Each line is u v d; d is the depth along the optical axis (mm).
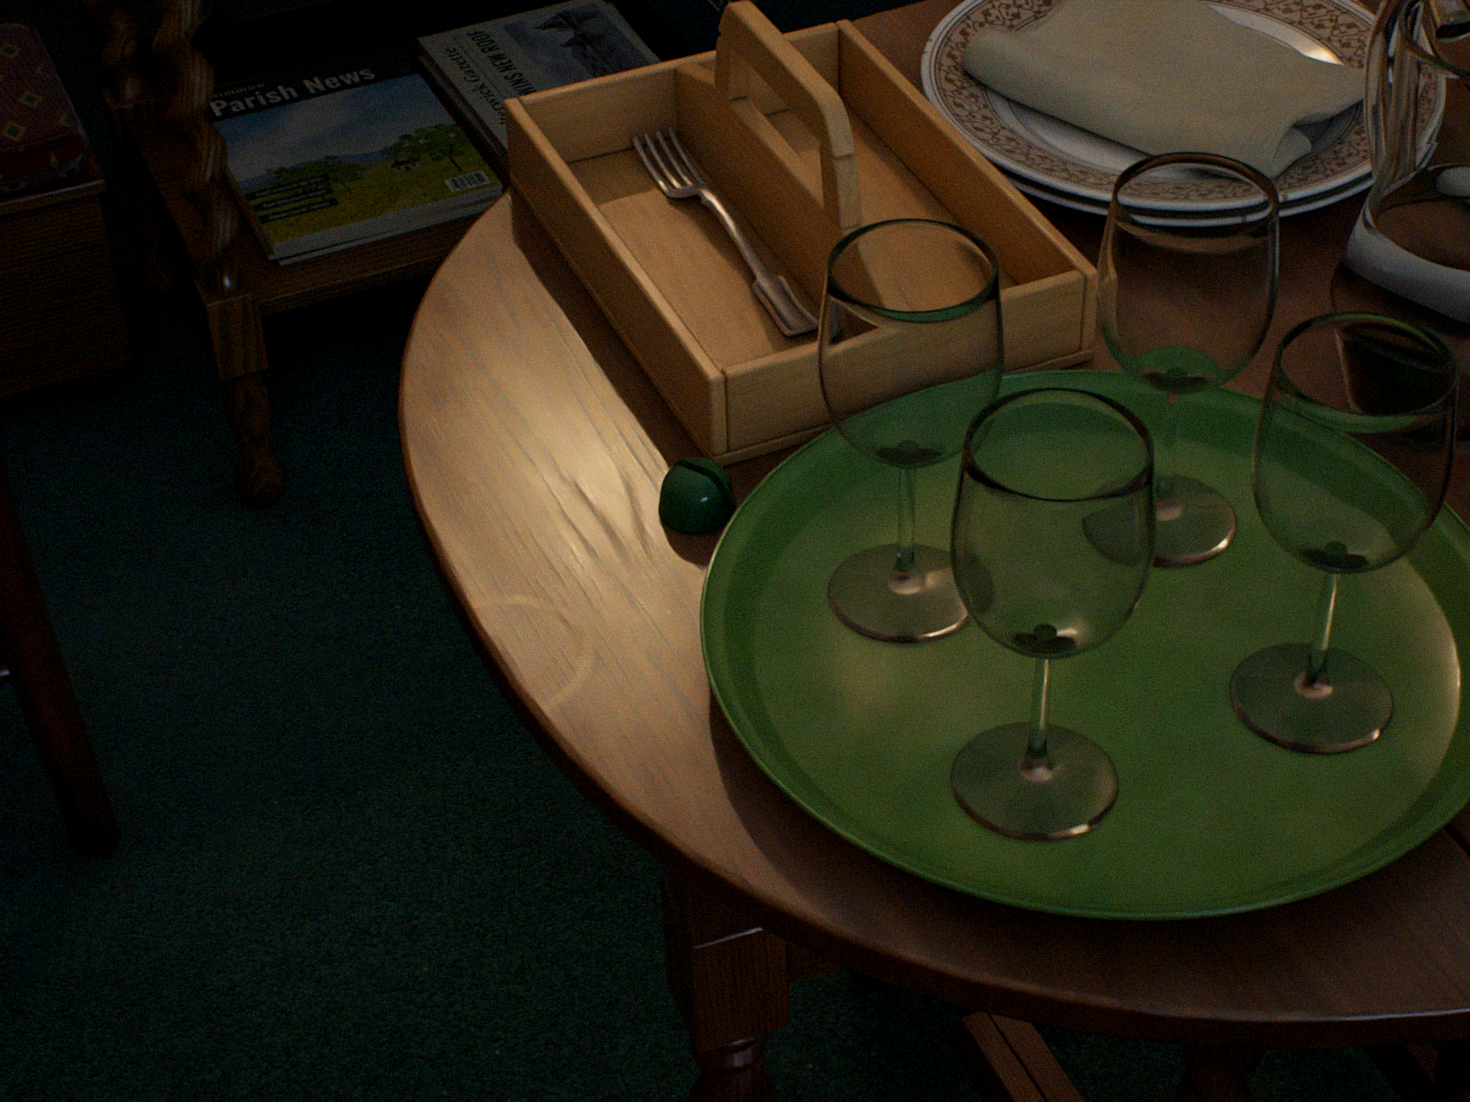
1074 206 1250
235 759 2020
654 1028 1802
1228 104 1307
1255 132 1255
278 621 2147
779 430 1133
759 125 1232
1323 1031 891
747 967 1097
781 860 949
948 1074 1765
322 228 2182
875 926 923
